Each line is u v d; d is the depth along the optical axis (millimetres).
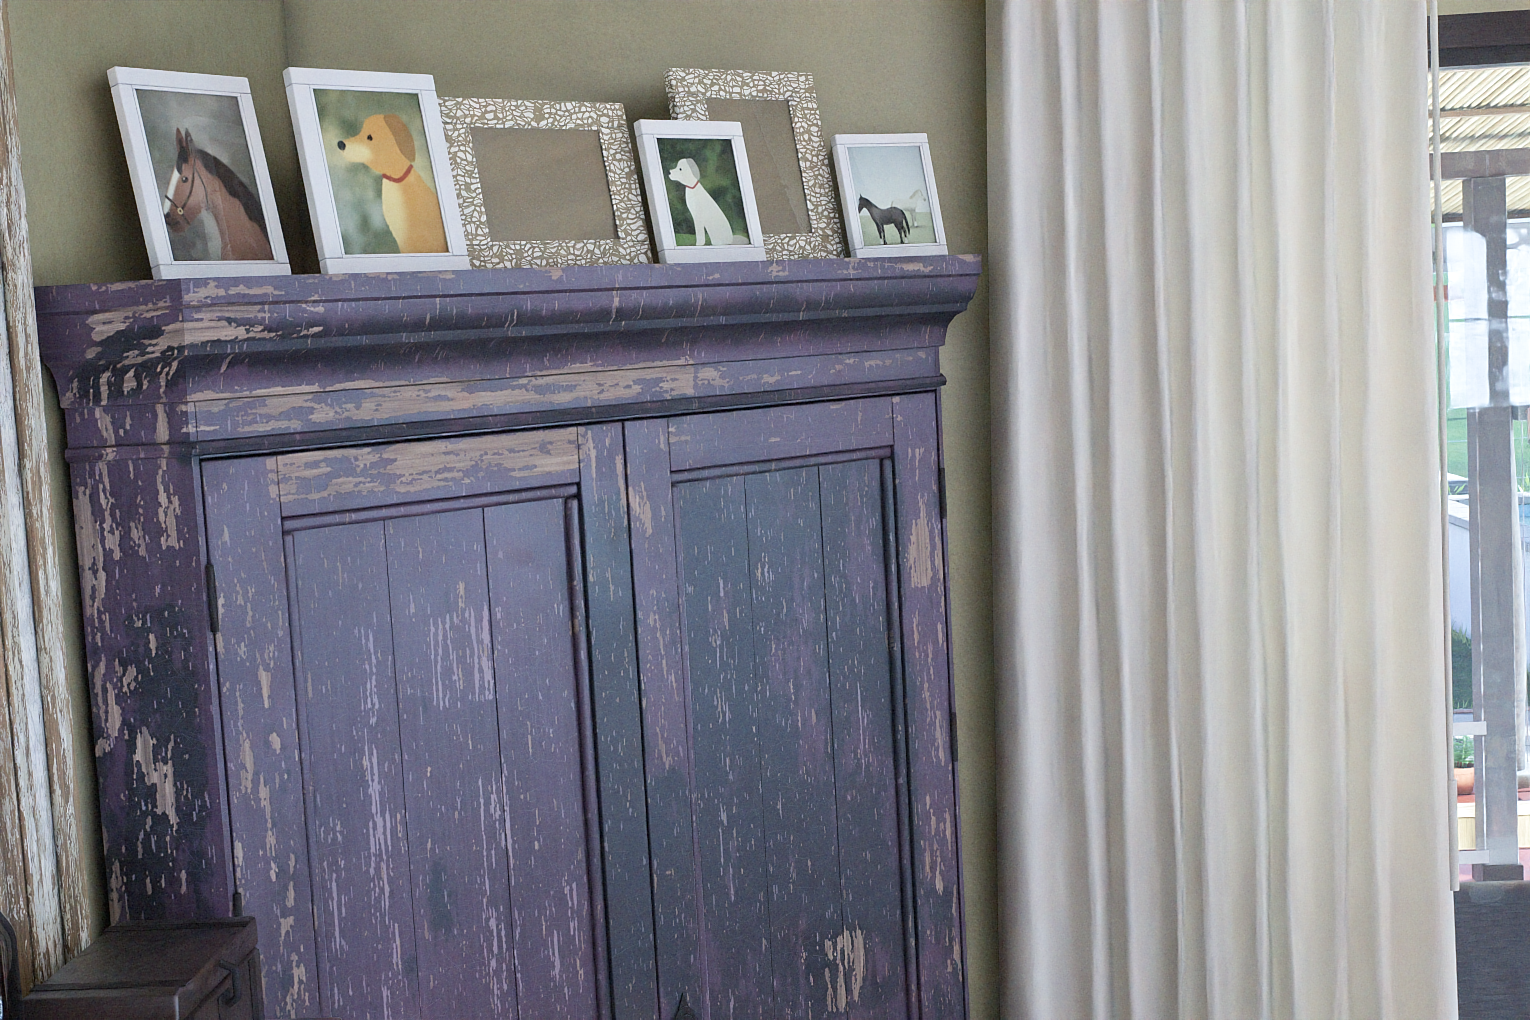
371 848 2233
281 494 2129
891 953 2796
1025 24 2739
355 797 2217
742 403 2546
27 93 2049
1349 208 2737
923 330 2754
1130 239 2793
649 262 2540
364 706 2220
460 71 2967
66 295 1983
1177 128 2721
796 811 2666
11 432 1922
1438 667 2780
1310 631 2835
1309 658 2843
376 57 2972
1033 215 2780
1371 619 2777
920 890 2811
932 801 2821
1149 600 2852
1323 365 2746
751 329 2530
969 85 2928
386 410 2209
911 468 2768
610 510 2422
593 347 2376
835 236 2809
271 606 2125
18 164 1939
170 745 2090
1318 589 2808
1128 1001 2883
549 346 2329
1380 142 2758
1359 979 2896
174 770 2092
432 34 2964
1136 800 2869
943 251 2841
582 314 2318
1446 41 2884
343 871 2210
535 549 2367
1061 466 2818
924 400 2781
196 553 2068
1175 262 2771
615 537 2429
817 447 2648
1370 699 2797
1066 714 2879
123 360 2016
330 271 2213
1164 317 2747
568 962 2421
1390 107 2733
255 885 2125
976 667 3014
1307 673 2851
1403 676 2829
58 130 2123
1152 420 2784
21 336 1927
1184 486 2794
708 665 2553
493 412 2303
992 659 3011
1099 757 2876
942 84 2930
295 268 2963
